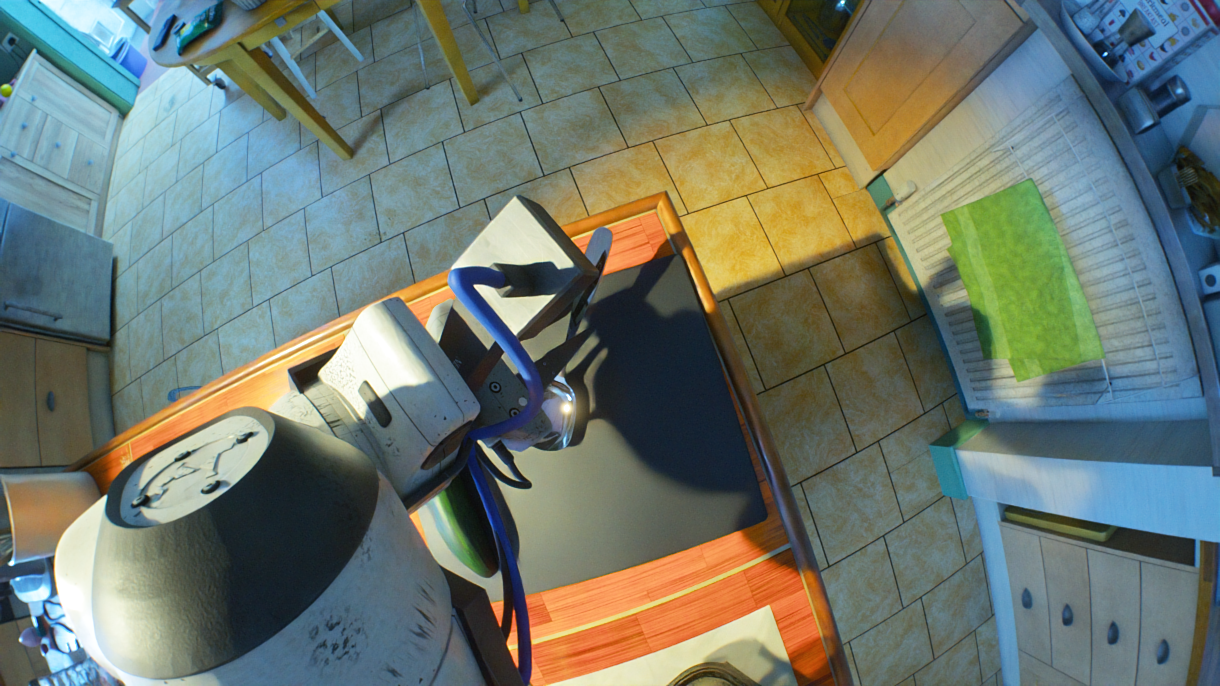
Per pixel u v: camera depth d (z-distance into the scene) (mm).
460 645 98
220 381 376
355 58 1526
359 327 151
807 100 1393
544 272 146
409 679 75
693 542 347
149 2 1722
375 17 1575
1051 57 549
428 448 150
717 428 364
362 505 83
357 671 64
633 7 1549
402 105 1463
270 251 1360
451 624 100
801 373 1273
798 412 1251
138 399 1254
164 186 1443
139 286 1348
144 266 1366
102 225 1413
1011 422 1034
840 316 1304
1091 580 645
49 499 254
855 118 1202
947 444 1143
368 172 1409
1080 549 691
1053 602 781
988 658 1061
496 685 101
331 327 386
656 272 389
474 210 1373
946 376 1265
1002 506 1020
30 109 817
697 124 1430
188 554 51
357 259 1347
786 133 1427
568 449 362
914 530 1174
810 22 1424
